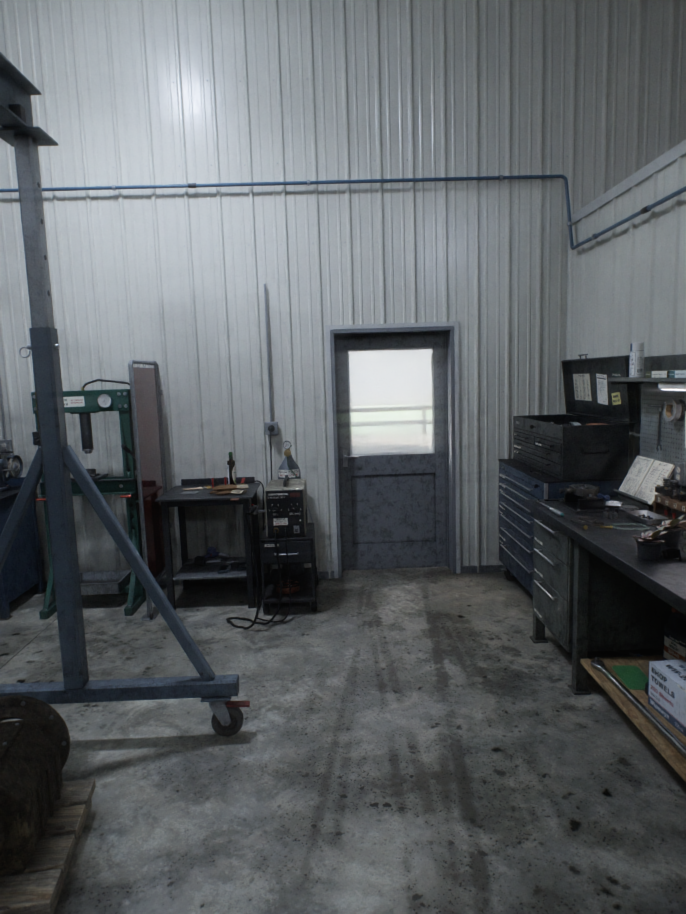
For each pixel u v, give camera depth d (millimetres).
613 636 3249
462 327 4972
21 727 2209
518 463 4678
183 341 4930
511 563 4678
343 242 4862
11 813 1955
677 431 3378
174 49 4647
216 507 5110
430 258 4895
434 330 4970
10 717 2330
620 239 4054
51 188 4682
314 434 5050
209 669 2894
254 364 4968
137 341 4921
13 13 4588
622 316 4071
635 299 3893
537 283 4932
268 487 4371
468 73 4723
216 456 5057
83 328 4898
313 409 5023
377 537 5359
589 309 4576
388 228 4857
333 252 4870
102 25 4614
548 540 3485
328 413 5015
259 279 4883
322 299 4915
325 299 4916
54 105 4678
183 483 4996
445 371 5164
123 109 4692
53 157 4718
